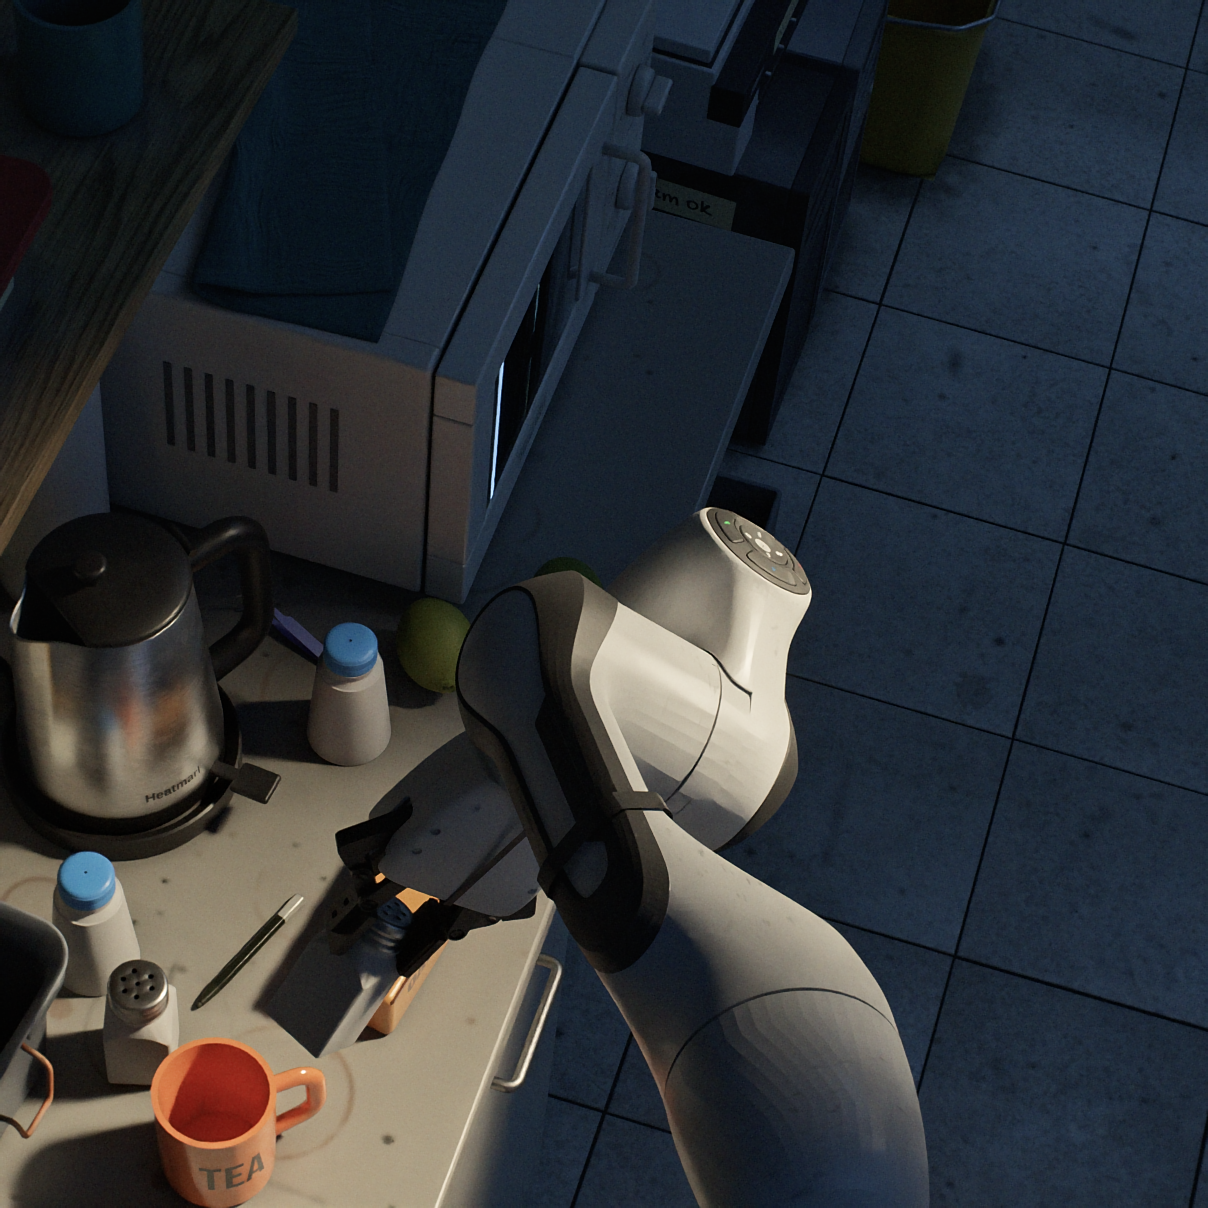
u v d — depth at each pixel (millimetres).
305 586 2250
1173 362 3723
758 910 1334
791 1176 1223
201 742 2062
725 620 1535
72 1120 1957
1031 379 3684
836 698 3354
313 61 2224
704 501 2351
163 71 1861
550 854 1377
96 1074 1980
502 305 2090
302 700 2185
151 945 2045
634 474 2346
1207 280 3820
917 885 3208
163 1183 1935
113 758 2018
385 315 2070
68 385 1693
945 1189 2983
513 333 2119
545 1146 2976
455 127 2194
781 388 3565
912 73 3738
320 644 2208
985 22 3663
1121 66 4065
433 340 2062
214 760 2095
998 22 4100
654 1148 2985
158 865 2086
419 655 2159
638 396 2398
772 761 1510
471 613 2248
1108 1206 2985
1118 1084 3075
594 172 2264
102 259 1756
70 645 1943
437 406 2069
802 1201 1221
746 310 2467
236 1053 1905
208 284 2069
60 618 2086
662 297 2468
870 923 3173
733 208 3284
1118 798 3301
